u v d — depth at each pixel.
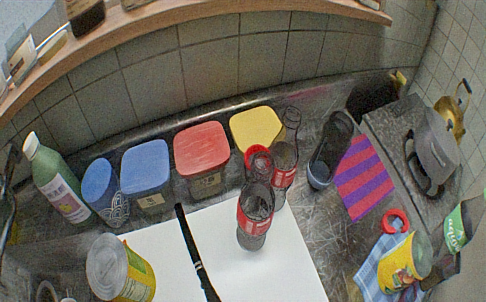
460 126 0.330
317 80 0.410
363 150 0.427
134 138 0.294
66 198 0.218
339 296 0.250
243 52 0.309
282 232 0.315
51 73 0.145
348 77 0.437
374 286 0.248
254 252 0.295
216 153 0.297
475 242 0.280
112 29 0.171
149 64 0.253
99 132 0.274
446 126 0.289
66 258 0.292
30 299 0.193
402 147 0.436
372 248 0.292
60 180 0.199
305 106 0.423
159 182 0.262
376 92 0.574
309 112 0.444
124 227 0.297
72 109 0.219
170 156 0.352
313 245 0.304
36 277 0.257
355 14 0.295
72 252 0.290
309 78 0.409
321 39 0.349
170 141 0.330
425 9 0.391
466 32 0.273
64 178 0.208
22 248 0.189
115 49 0.211
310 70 0.395
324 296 0.251
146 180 0.262
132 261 0.194
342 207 0.344
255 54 0.320
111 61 0.218
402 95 0.731
